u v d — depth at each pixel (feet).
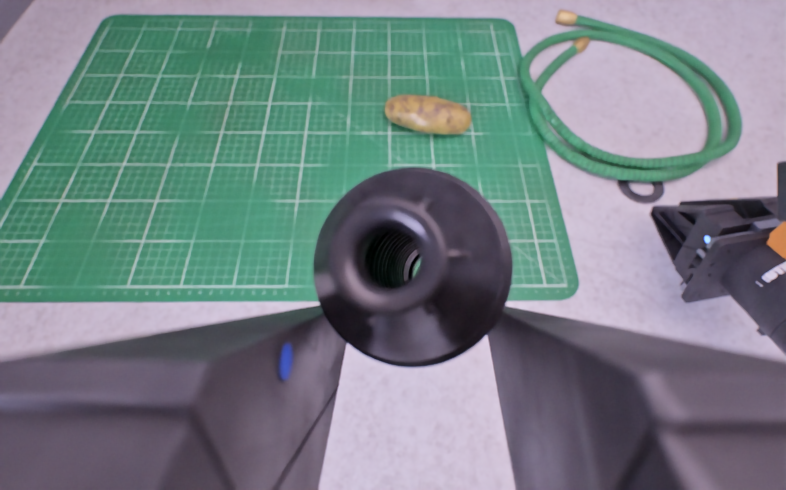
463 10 2.100
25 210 1.453
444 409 1.157
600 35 1.960
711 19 2.096
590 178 1.574
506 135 1.667
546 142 1.662
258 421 0.197
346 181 1.539
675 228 1.331
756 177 1.590
